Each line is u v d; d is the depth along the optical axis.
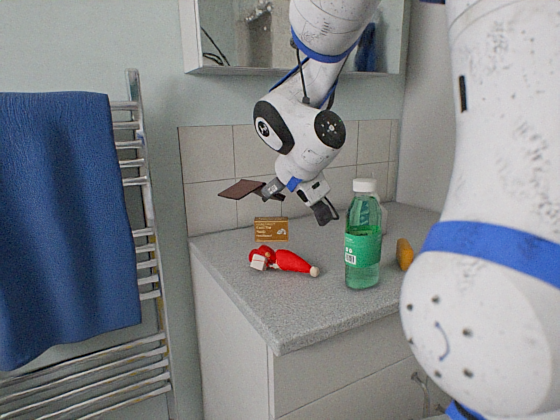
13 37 0.733
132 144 0.792
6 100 0.661
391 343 0.725
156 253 0.887
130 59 0.841
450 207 0.234
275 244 0.937
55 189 0.712
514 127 0.209
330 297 0.666
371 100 1.213
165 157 0.931
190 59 0.837
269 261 0.785
